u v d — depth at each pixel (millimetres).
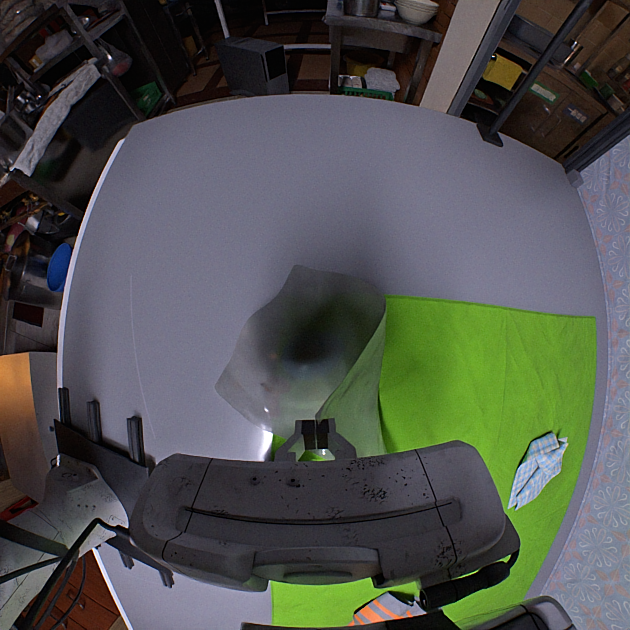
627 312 234
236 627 212
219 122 394
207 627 207
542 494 247
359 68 1117
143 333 329
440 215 343
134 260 349
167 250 349
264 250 342
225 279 337
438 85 649
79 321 337
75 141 641
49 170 556
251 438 300
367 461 115
